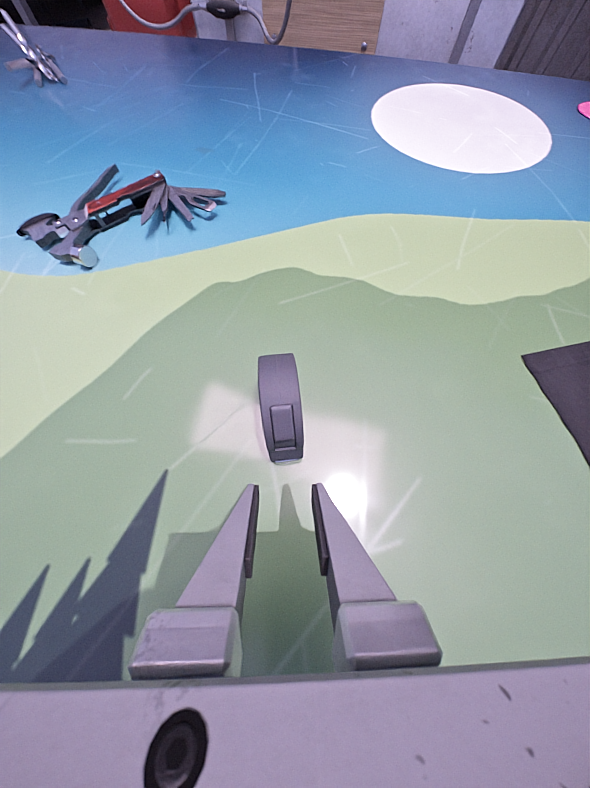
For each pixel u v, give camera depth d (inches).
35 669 5.72
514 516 6.95
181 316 9.59
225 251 10.92
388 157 13.72
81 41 20.59
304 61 18.72
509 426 7.94
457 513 6.99
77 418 8.05
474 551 6.64
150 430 7.90
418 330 9.34
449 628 6.02
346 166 13.38
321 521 3.60
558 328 9.37
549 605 6.18
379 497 7.15
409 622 2.32
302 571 6.48
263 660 5.81
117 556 6.60
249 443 7.74
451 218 11.76
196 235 11.32
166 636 2.19
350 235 11.30
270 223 11.62
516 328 9.37
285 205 12.12
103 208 10.79
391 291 10.05
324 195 12.42
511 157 13.77
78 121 15.35
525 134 14.73
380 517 6.96
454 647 5.89
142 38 20.72
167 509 7.04
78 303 9.84
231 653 2.14
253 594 6.29
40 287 10.17
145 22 35.84
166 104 16.13
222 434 7.85
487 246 11.05
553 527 6.84
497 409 8.15
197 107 15.95
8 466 7.47
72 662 5.78
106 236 11.31
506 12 29.45
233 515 3.60
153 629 2.24
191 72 18.01
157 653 2.09
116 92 16.84
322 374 8.64
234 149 14.03
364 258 10.75
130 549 6.66
